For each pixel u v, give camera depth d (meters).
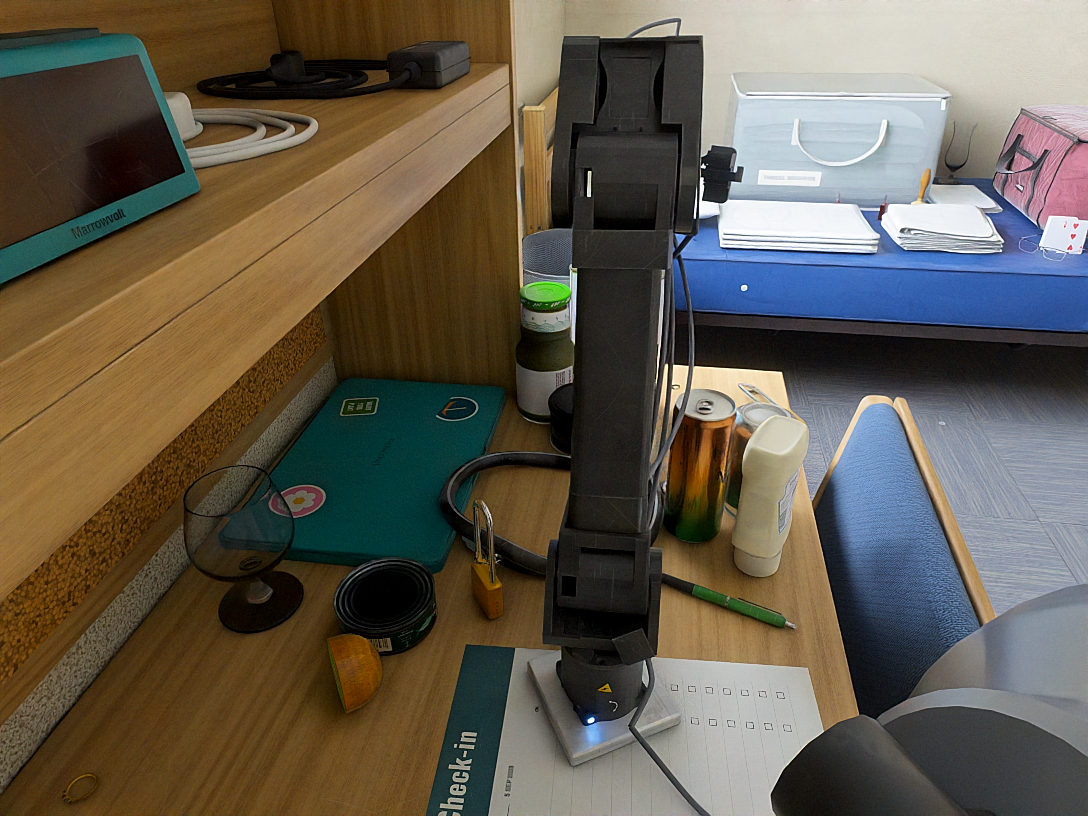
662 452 0.559
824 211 2.225
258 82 0.648
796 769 0.089
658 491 0.755
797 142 2.276
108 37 0.288
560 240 1.990
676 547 0.706
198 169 0.377
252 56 0.727
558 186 0.427
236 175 0.365
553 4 2.443
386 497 0.749
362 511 0.730
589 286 0.444
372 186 0.428
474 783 0.506
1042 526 1.847
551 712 0.539
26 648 0.503
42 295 0.235
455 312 0.905
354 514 0.727
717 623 0.625
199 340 0.278
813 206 2.254
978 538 1.813
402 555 0.675
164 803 0.498
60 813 0.493
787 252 2.049
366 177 0.419
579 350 0.457
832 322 2.083
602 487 0.478
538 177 1.990
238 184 0.350
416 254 0.873
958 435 2.200
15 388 0.200
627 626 0.505
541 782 0.506
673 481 0.684
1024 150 2.275
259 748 0.532
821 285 2.024
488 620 0.632
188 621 0.636
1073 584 1.676
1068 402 2.351
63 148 0.261
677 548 0.705
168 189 0.311
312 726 0.547
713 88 2.732
